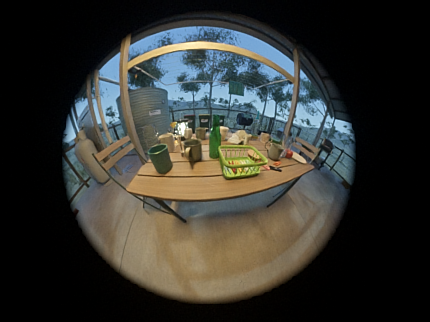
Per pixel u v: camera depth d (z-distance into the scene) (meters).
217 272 0.194
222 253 0.350
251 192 0.202
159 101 1.575
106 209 0.376
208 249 0.389
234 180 0.245
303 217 0.375
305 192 0.664
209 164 0.319
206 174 0.271
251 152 0.362
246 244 0.392
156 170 0.255
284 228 0.397
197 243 0.436
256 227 0.519
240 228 0.546
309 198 0.541
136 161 1.476
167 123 2.208
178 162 0.328
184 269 0.203
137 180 0.218
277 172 0.263
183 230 0.534
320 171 0.950
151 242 0.347
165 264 0.205
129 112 0.506
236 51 0.286
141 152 0.809
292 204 0.602
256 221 0.576
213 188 0.221
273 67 0.327
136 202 0.675
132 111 1.148
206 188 0.220
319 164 1.045
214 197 0.195
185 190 0.211
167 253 0.303
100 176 0.550
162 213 0.653
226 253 0.347
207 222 0.627
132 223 0.433
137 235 0.348
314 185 0.687
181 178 0.251
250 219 0.611
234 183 0.235
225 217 0.669
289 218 0.466
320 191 0.507
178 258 0.285
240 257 0.293
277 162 0.310
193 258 0.306
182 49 0.258
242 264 0.230
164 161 0.245
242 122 2.873
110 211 0.394
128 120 0.524
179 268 0.203
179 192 0.203
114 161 0.335
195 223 0.612
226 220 0.639
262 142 0.577
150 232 0.432
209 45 0.252
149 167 0.288
